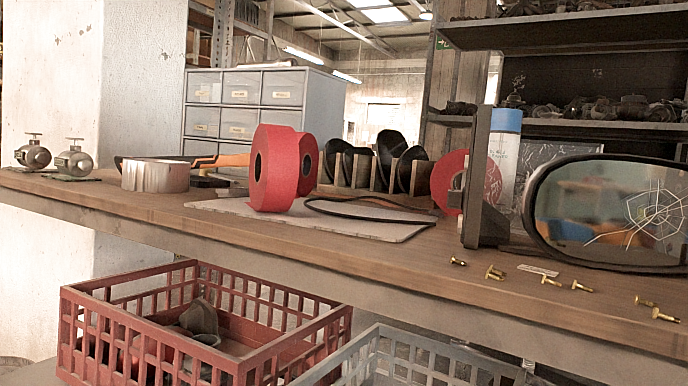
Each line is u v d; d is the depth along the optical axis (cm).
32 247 124.8
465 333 36.4
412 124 1323.7
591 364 31.8
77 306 87.7
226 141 106.9
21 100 125.5
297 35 1276.9
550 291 33.5
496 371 79.4
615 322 29.1
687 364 29.0
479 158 45.1
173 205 57.6
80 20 109.4
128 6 110.3
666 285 38.9
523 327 34.1
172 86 123.9
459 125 322.1
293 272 45.4
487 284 33.7
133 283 120.9
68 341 91.5
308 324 80.9
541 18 244.6
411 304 38.8
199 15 362.3
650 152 403.3
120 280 99.7
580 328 30.1
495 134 82.1
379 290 40.4
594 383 205.5
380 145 85.0
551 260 44.7
